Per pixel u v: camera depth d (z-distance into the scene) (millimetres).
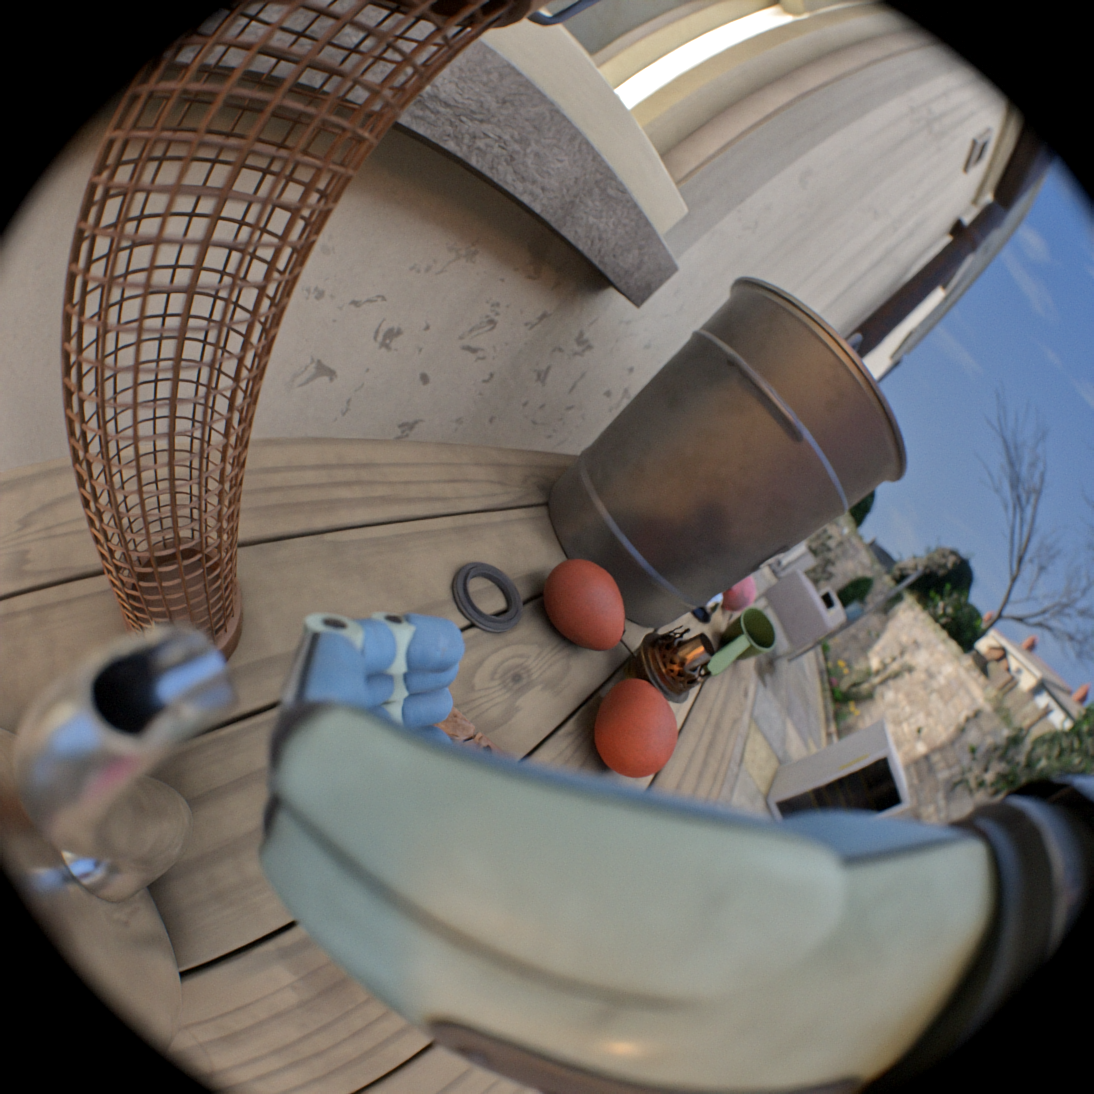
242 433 67
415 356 301
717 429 267
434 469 316
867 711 3653
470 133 109
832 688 4784
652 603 360
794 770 1875
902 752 2510
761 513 278
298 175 100
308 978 54
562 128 125
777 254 412
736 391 252
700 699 385
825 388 212
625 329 441
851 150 190
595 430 674
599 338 432
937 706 2530
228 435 59
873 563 6524
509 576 300
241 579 150
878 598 6037
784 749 2375
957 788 1476
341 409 298
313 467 224
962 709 2123
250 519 170
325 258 166
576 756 233
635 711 225
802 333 210
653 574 334
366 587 206
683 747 312
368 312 230
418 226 186
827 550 7141
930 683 2932
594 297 357
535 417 521
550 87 97
